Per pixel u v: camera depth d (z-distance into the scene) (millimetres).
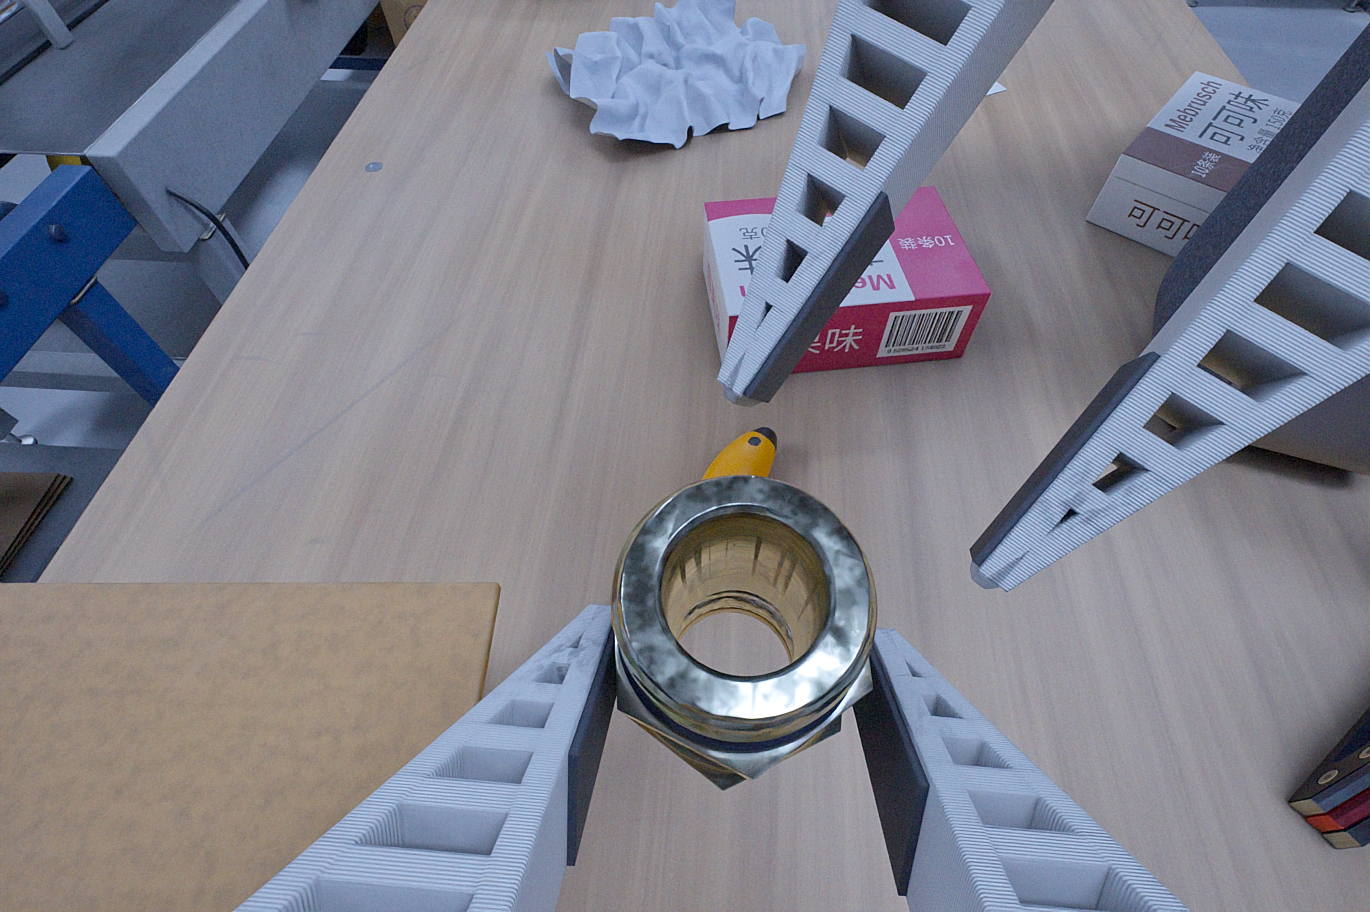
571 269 400
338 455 324
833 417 338
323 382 350
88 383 1001
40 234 601
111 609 179
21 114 686
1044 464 89
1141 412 77
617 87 488
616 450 326
